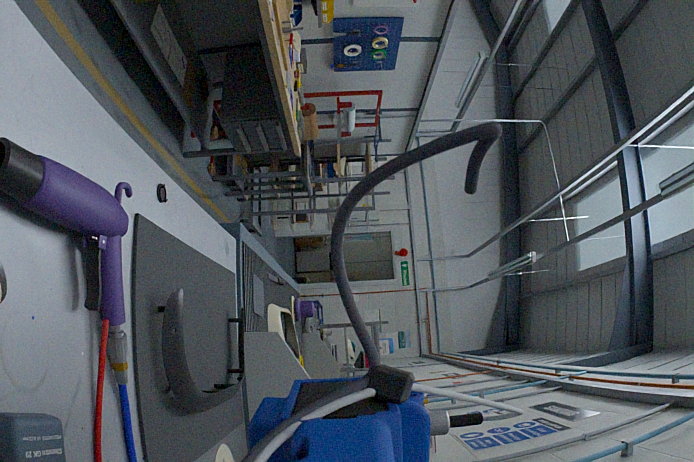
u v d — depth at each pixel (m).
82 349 0.328
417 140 8.268
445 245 7.819
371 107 3.958
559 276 6.115
